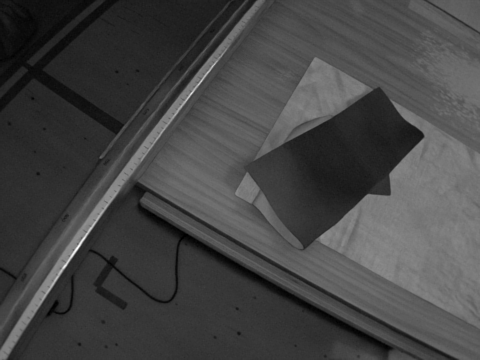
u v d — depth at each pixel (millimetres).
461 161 716
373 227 639
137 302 1209
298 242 608
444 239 647
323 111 713
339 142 670
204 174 636
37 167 1331
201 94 692
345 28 806
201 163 643
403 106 746
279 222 617
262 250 601
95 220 541
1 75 1452
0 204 1259
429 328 585
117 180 568
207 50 691
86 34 1581
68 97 1454
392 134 708
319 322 1262
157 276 1251
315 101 719
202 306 1234
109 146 632
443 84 787
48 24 1580
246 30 736
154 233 1304
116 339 1155
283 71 737
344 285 596
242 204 625
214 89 701
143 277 1243
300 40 774
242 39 745
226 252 612
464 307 604
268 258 599
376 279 606
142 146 594
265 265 611
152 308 1209
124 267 1246
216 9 1723
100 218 546
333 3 831
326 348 1231
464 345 580
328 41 784
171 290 1240
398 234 640
